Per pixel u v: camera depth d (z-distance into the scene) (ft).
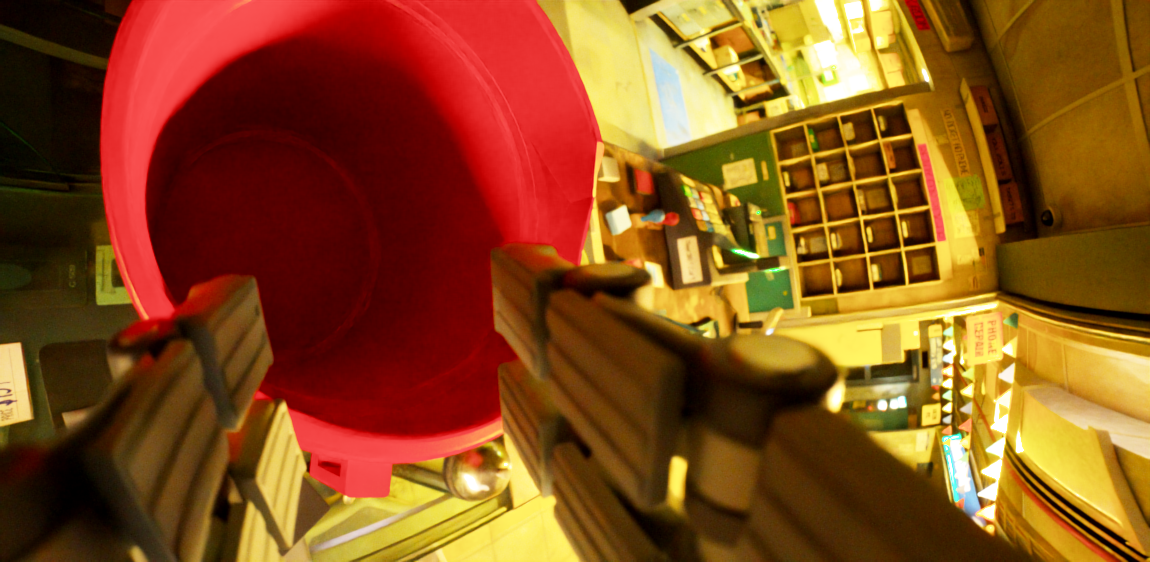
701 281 3.188
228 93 0.904
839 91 16.667
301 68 0.998
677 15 11.660
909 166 7.273
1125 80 3.434
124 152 0.305
